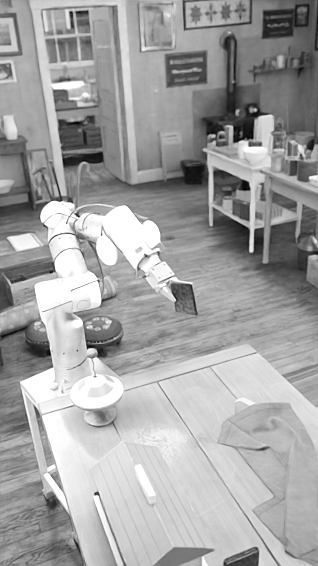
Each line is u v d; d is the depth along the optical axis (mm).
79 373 1777
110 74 6197
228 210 4729
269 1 6216
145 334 3370
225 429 1468
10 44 5400
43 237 3812
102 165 7546
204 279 4033
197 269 4203
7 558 1991
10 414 2743
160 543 965
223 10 6052
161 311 3626
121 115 6290
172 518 1018
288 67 6475
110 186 6534
